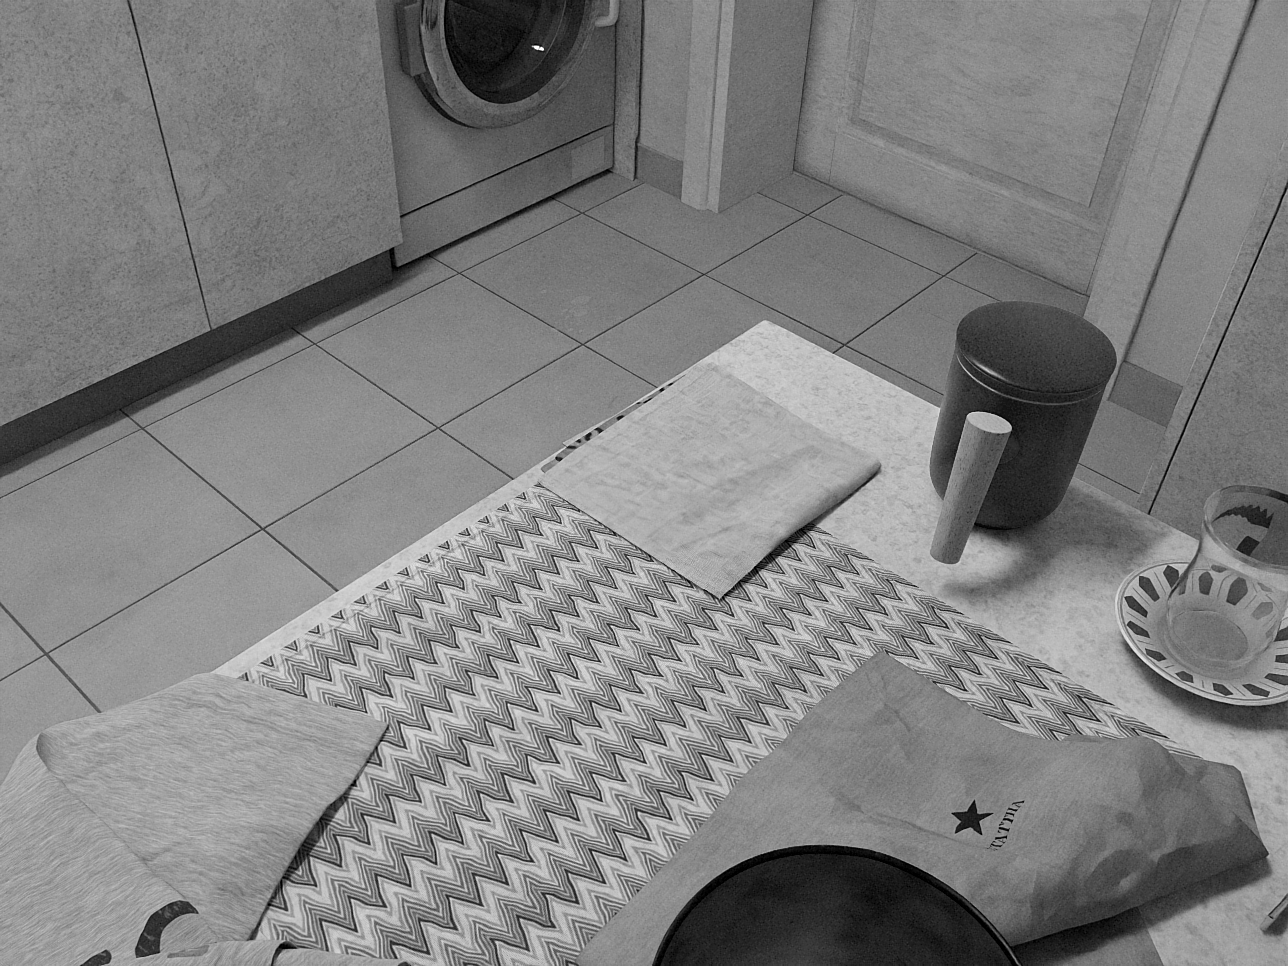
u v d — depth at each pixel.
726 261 2.387
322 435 1.944
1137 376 2.023
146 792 0.569
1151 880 0.530
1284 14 1.622
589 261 2.367
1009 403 0.656
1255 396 1.313
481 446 1.937
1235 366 1.312
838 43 2.431
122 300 1.828
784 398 0.822
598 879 0.548
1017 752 0.597
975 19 2.208
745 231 2.474
